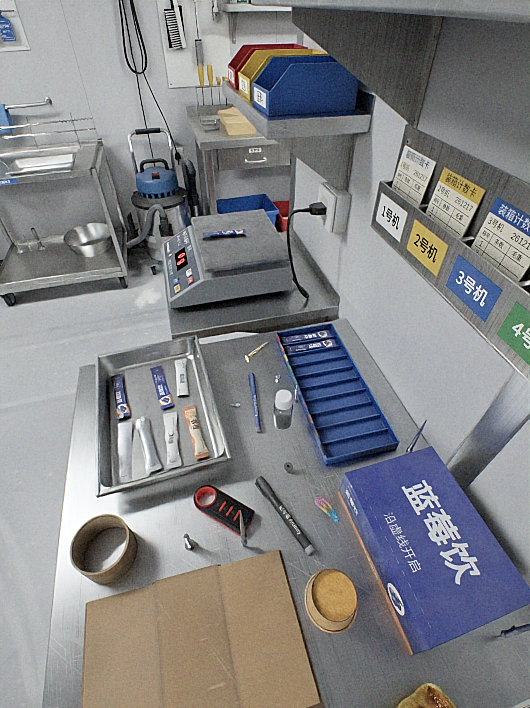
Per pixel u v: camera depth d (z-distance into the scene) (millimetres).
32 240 2498
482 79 418
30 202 2389
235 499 584
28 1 1748
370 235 738
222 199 2502
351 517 561
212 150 2075
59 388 1792
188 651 450
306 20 428
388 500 519
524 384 443
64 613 484
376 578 512
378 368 802
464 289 475
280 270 937
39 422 1650
